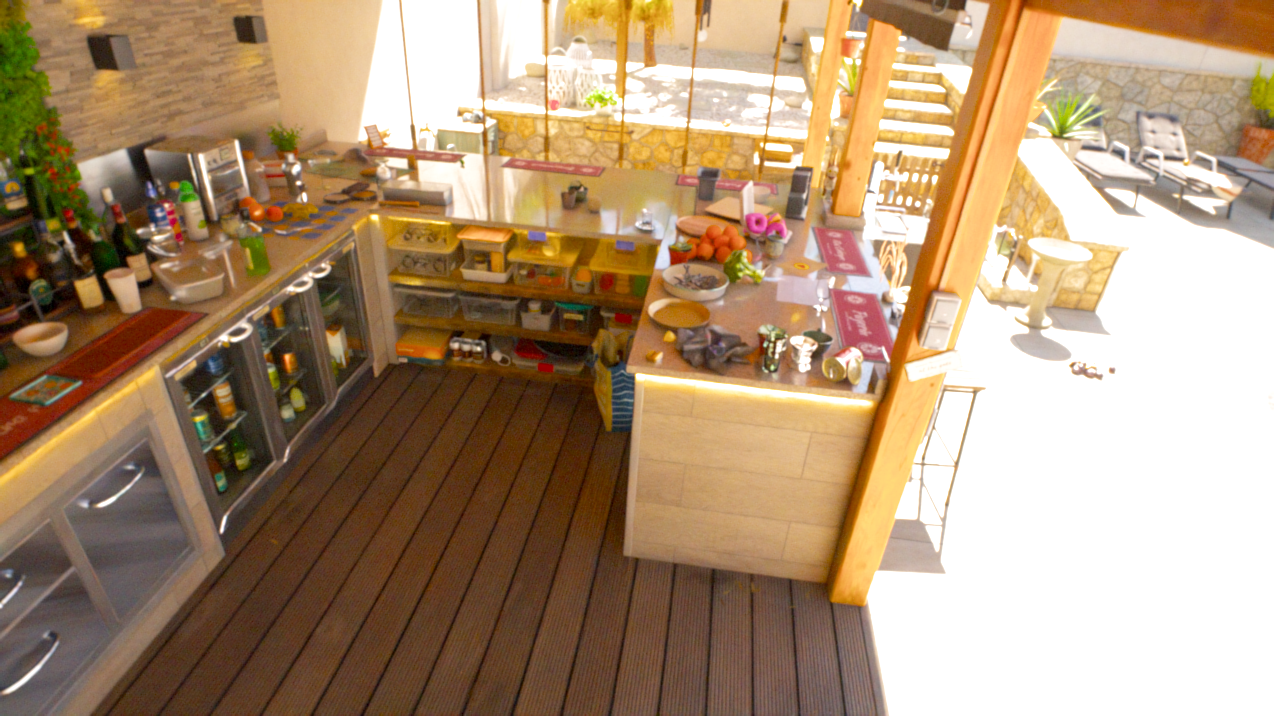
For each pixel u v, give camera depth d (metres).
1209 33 0.964
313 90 4.343
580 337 3.767
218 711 2.176
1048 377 4.373
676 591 2.723
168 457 2.348
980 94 1.737
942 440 3.316
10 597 1.763
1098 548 3.074
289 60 4.063
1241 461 3.721
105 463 2.089
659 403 2.451
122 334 2.290
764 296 2.894
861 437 2.423
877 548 2.544
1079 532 3.157
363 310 3.604
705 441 2.512
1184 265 6.358
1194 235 7.181
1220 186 7.463
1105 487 3.453
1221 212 8.044
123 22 2.871
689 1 10.526
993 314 5.129
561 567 2.788
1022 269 5.684
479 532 2.923
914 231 4.096
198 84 3.348
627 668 2.416
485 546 2.866
